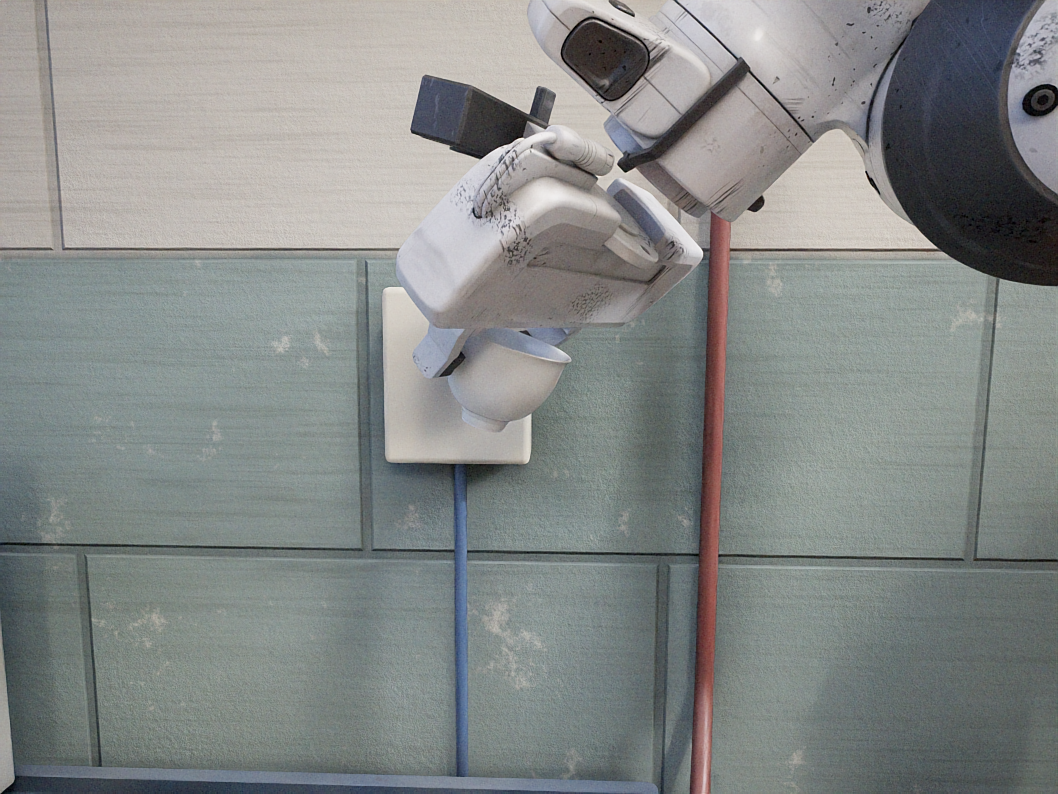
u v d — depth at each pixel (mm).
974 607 514
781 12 254
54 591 538
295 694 541
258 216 499
